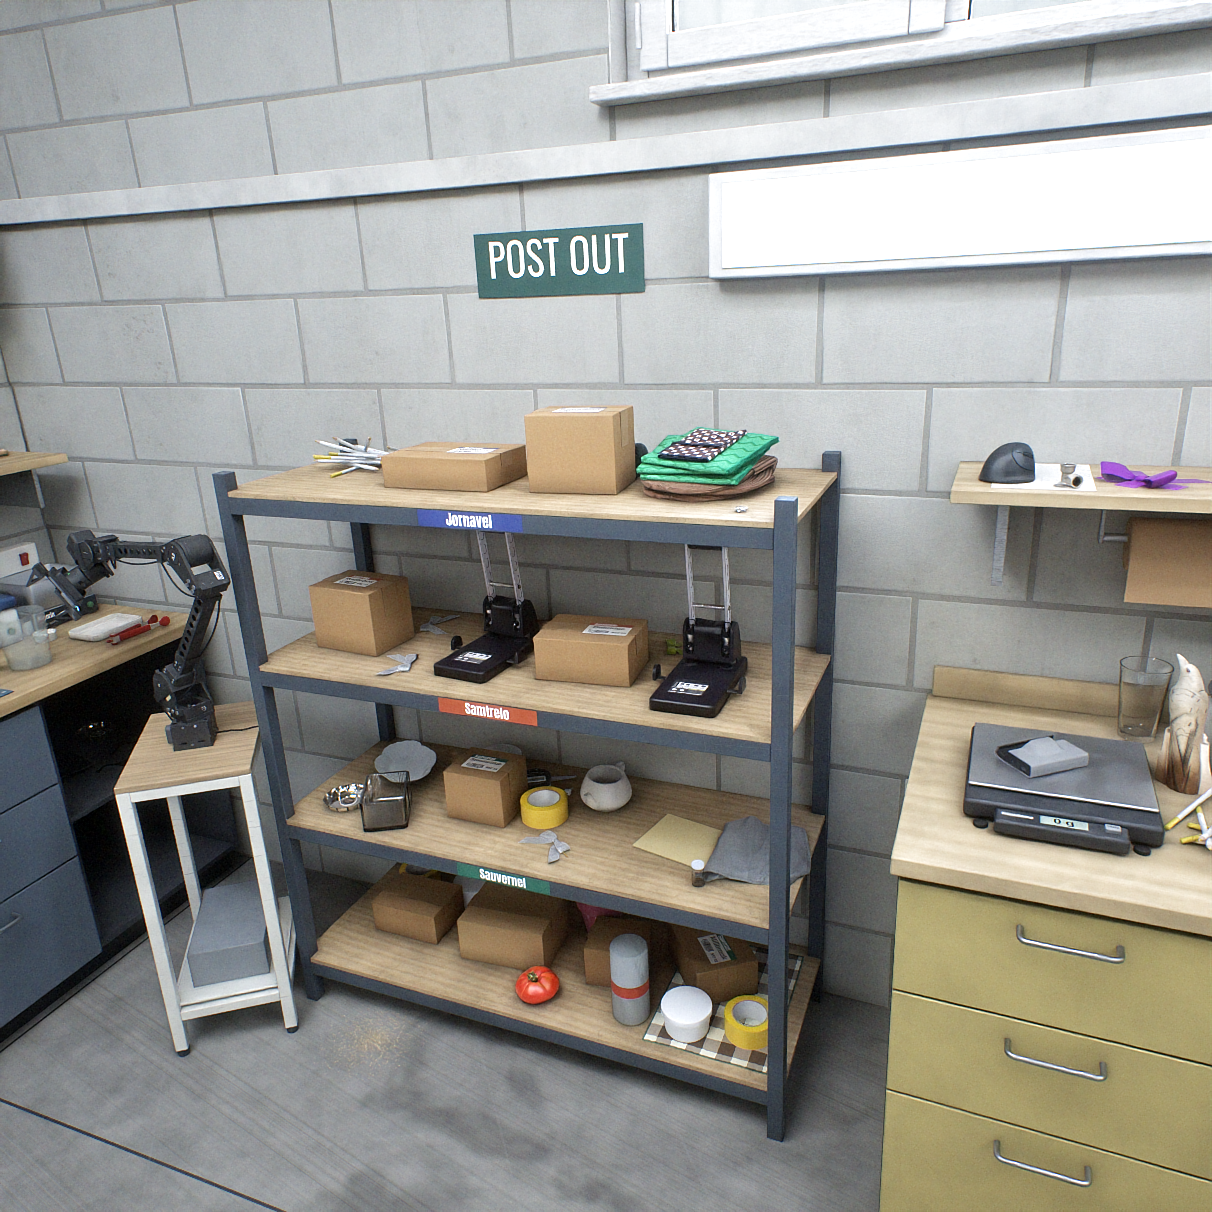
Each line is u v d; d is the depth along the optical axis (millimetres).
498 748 2551
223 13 2270
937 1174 1737
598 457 1890
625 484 1963
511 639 2266
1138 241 1675
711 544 1705
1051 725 1959
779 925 1913
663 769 2479
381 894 2624
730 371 2077
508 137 2101
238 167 2390
